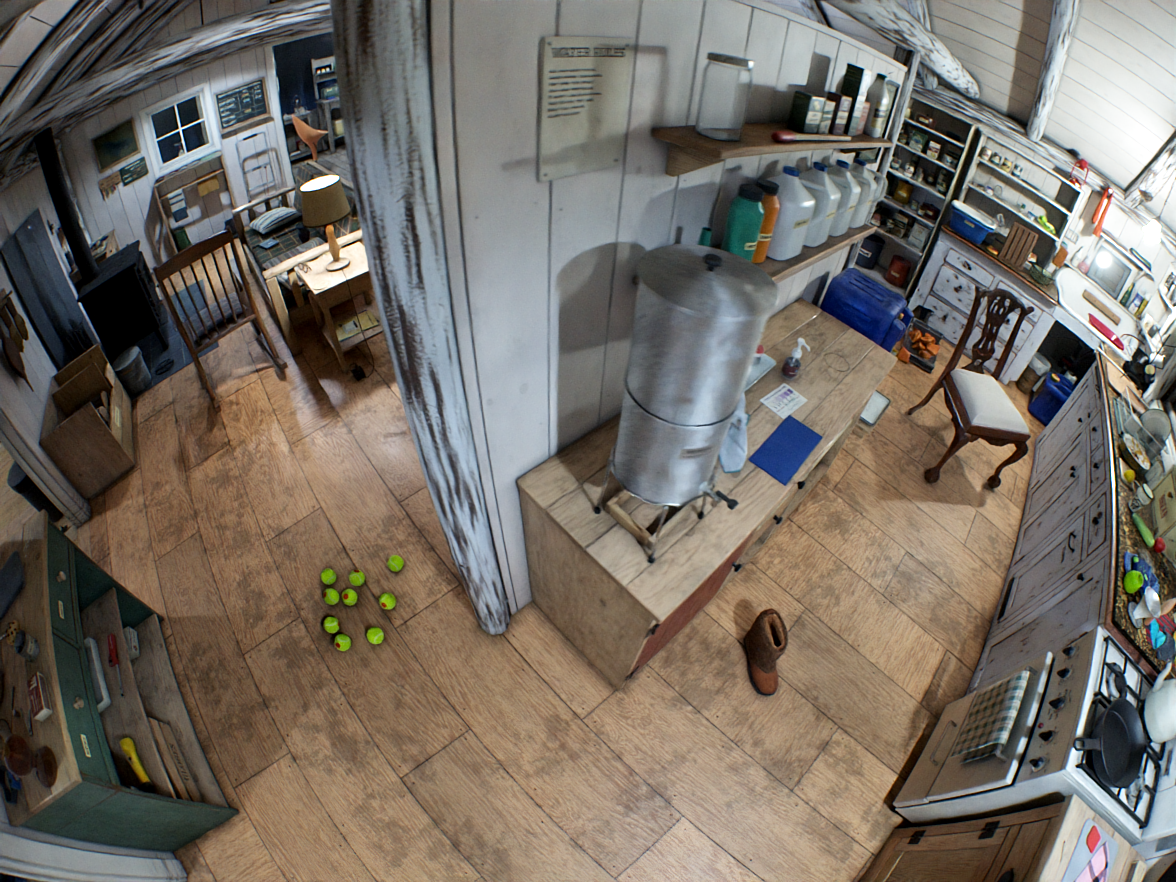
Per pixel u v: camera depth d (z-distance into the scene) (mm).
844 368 1671
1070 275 2585
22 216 1371
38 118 799
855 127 1159
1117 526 1122
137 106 2332
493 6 464
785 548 2077
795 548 2079
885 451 2526
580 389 1210
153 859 732
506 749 1456
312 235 2993
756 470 1316
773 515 1566
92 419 1644
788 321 1837
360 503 2059
